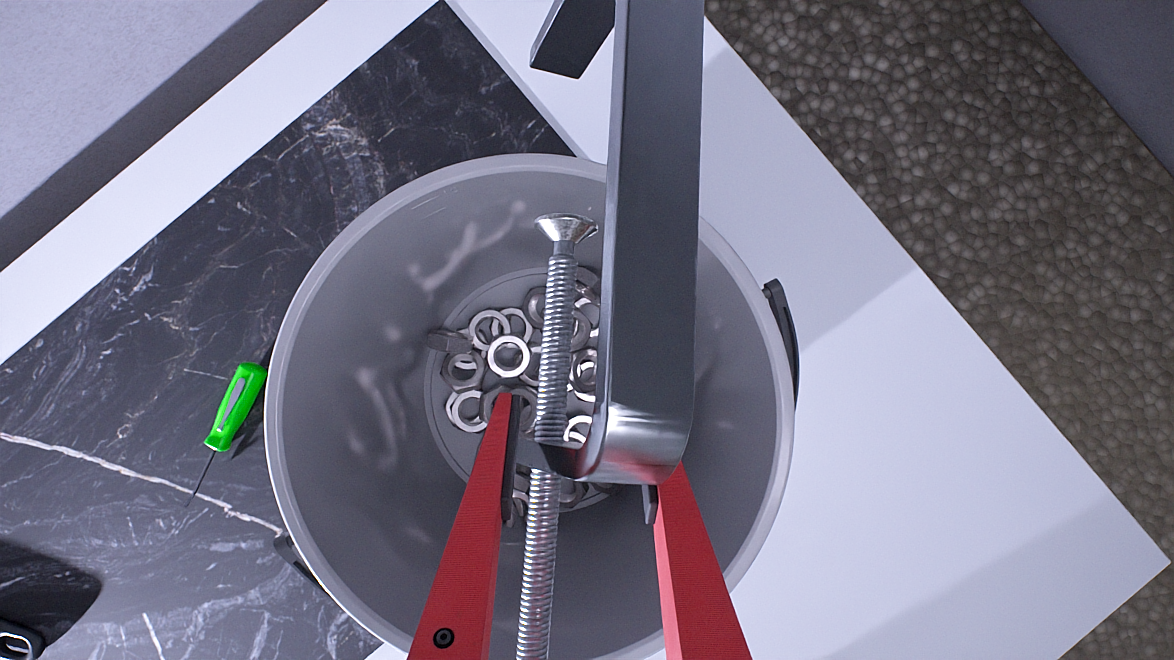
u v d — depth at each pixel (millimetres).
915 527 587
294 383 358
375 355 462
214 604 588
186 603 588
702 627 114
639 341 120
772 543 587
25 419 592
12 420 592
